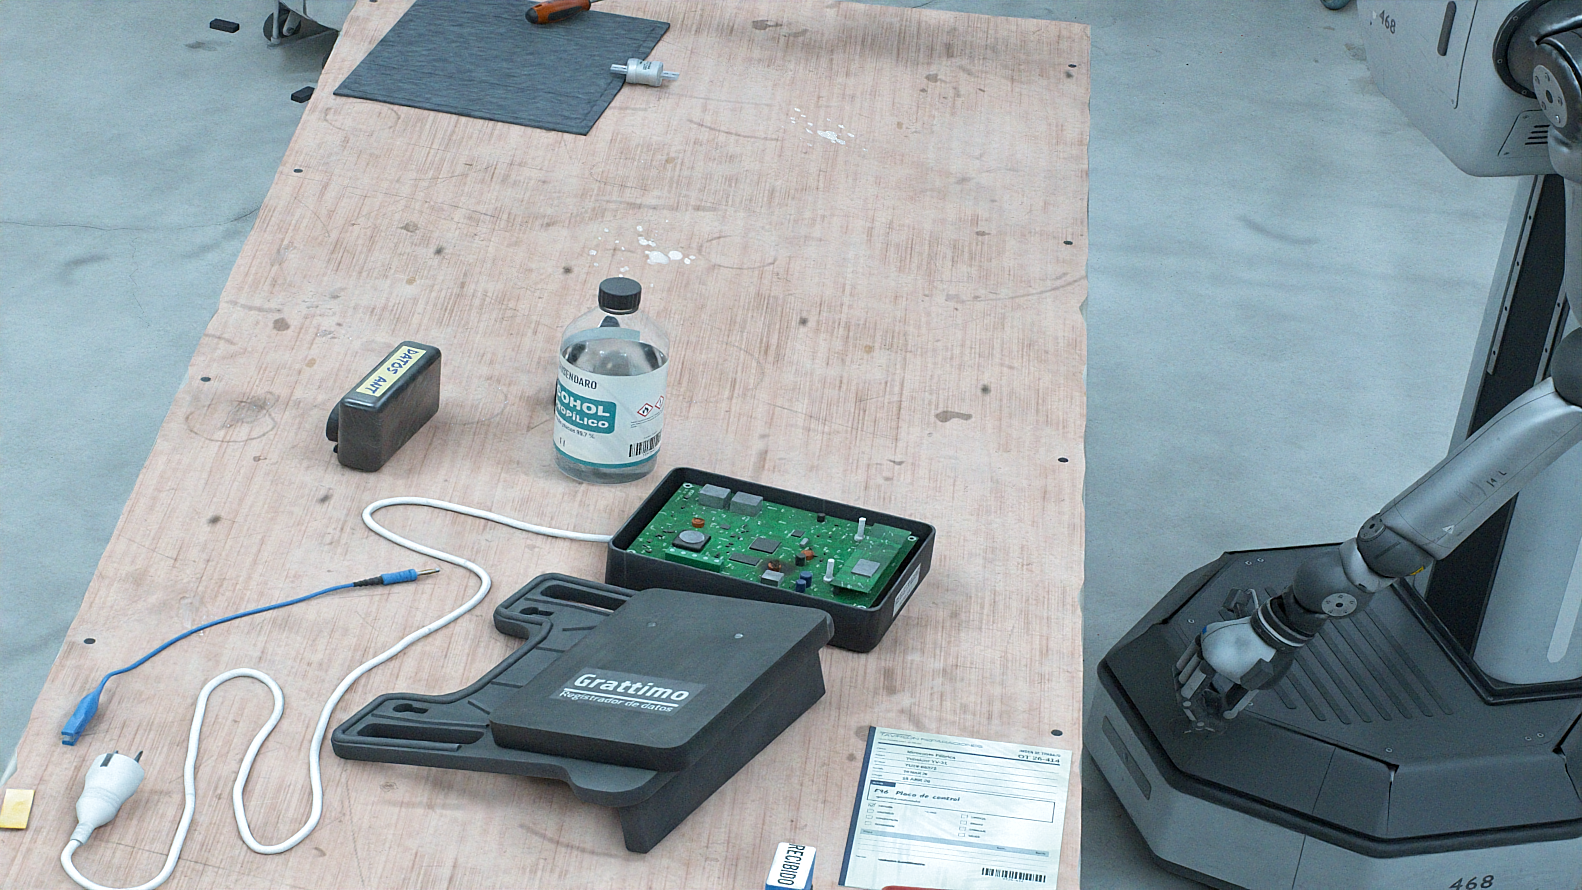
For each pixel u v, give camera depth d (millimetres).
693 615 2754
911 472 3114
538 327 3285
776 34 3881
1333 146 5522
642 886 2589
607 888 2584
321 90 3676
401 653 2819
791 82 3779
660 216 3493
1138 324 4980
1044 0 5919
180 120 5296
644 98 3718
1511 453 3418
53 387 4610
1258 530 4534
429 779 2680
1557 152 3219
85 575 4244
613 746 2590
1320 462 4692
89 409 4570
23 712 4000
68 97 5334
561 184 3535
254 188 5128
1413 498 3476
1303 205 5338
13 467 4438
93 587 2865
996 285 3423
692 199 3529
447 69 3733
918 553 2916
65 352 4689
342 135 3591
